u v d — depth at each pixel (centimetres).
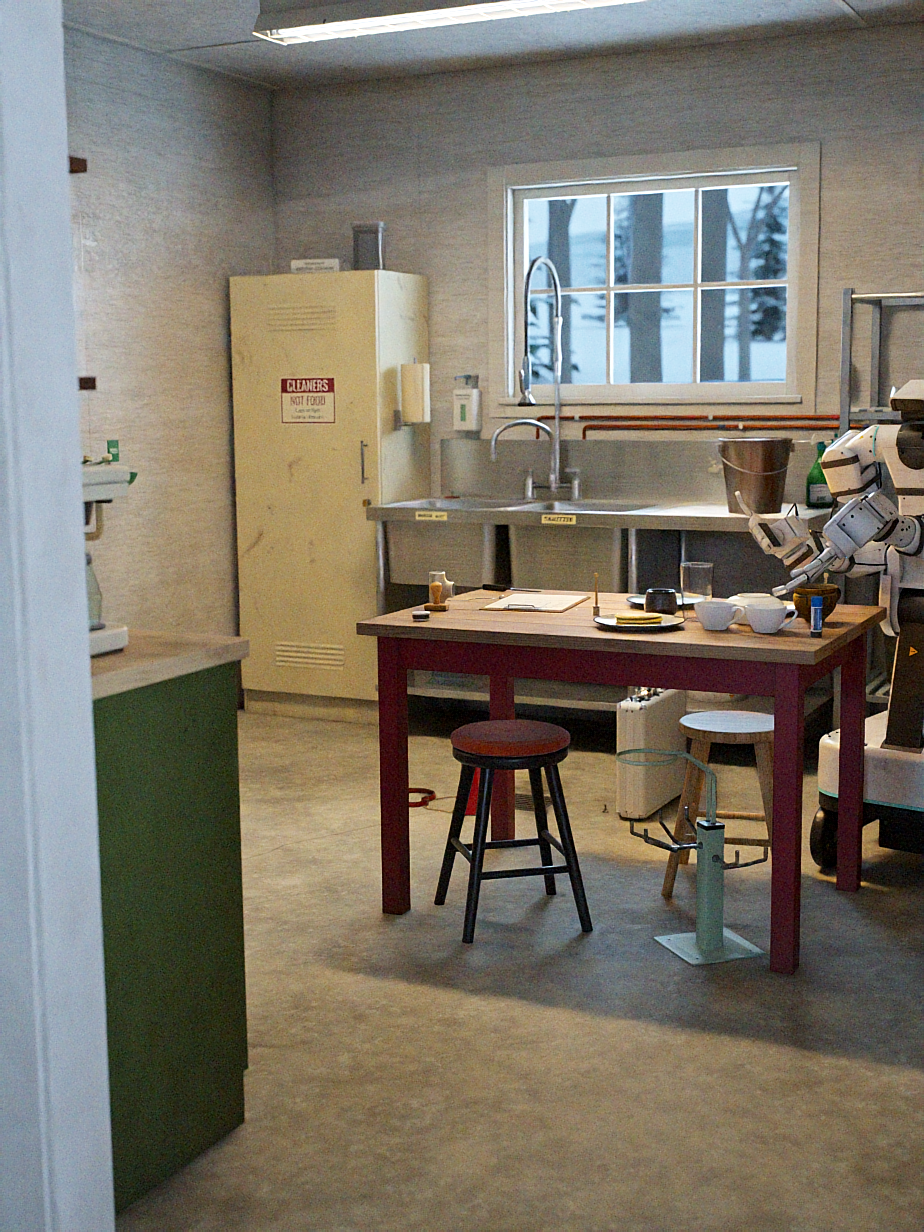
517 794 531.6
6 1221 227.8
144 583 614.9
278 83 660.3
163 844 267.3
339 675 646.0
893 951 380.1
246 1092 306.8
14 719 214.9
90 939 228.1
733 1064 317.4
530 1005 348.8
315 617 647.3
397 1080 311.5
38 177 210.2
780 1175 272.4
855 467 428.6
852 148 575.5
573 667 381.3
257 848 471.1
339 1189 269.1
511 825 469.7
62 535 218.2
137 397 605.1
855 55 570.8
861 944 385.0
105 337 586.4
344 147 664.3
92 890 227.9
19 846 217.5
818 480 583.2
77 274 570.7
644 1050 324.5
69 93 561.9
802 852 461.8
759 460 553.4
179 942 272.9
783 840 362.2
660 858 457.2
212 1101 284.4
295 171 675.9
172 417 625.4
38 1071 221.4
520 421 624.1
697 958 375.4
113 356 591.1
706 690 367.5
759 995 353.3
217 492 655.5
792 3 531.4
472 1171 274.9
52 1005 221.4
